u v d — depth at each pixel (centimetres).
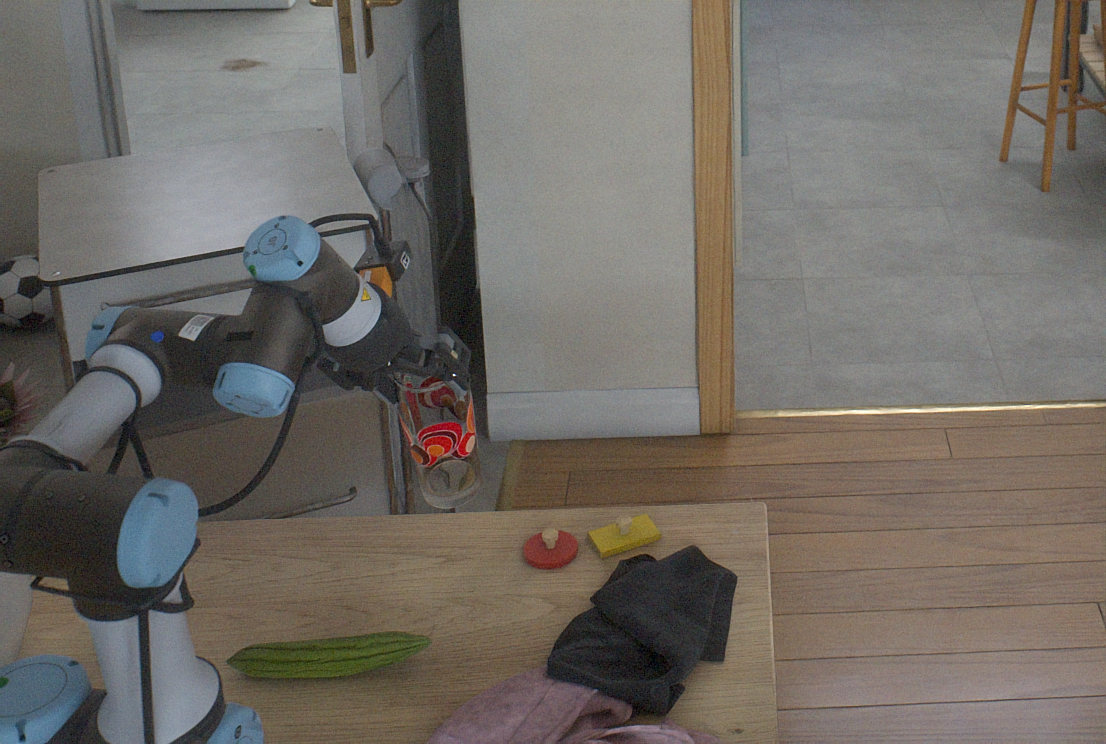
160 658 112.9
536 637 155.9
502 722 138.8
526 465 313.1
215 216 225.7
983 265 401.4
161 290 214.9
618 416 321.7
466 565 166.8
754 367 351.0
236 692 148.2
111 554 106.6
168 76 537.8
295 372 128.5
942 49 572.6
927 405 335.5
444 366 149.5
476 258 403.4
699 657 151.7
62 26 360.1
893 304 380.5
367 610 159.7
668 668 149.7
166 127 491.3
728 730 143.9
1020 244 413.6
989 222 426.9
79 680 121.5
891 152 475.4
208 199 231.4
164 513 108.5
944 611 271.2
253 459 227.9
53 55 363.5
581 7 296.0
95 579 107.7
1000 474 311.3
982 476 310.6
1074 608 272.2
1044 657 260.2
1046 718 246.7
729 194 308.6
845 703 249.5
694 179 308.4
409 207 246.1
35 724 117.3
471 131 302.1
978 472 311.9
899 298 383.5
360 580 164.3
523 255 310.9
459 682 149.7
